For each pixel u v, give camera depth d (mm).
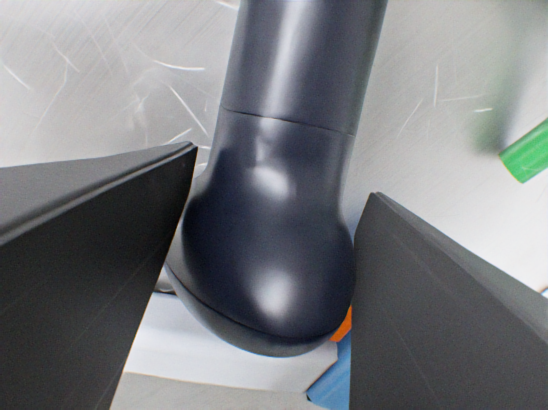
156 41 101
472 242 164
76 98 106
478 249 168
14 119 106
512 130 134
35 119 107
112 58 102
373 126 125
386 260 56
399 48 111
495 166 142
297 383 147
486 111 127
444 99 123
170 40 101
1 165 113
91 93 106
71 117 109
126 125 113
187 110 114
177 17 98
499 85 122
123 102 109
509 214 158
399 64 114
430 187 143
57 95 105
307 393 156
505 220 160
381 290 55
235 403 215
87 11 93
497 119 130
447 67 117
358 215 146
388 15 105
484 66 118
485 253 170
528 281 190
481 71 119
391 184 140
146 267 50
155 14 97
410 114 124
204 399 208
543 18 109
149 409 209
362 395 52
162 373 135
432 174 140
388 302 52
